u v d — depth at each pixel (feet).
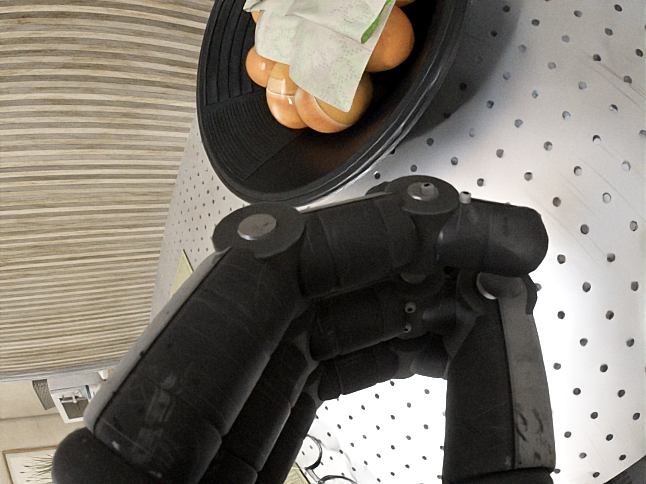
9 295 1.741
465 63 0.702
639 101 0.401
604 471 0.432
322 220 0.208
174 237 2.157
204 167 1.752
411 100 0.576
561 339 0.579
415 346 0.303
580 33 0.468
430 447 0.828
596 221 0.518
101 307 2.416
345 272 0.207
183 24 1.418
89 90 1.360
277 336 0.179
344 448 1.091
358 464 1.042
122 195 1.918
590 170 0.519
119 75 1.412
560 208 0.579
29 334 2.066
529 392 0.164
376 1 0.511
